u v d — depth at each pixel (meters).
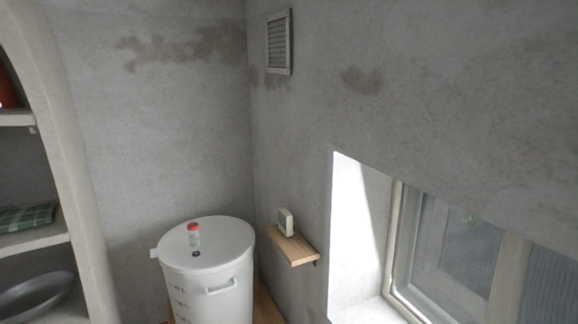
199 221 1.172
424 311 0.825
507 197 0.375
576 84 0.315
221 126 1.199
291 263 0.815
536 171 0.345
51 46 0.855
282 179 1.030
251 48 1.114
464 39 0.396
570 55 0.317
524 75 0.344
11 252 0.782
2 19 0.671
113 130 1.042
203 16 1.060
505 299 0.607
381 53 0.533
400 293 0.889
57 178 0.778
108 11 0.943
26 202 1.000
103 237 1.105
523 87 0.345
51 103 0.746
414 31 0.463
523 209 0.362
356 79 0.599
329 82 0.689
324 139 0.748
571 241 0.335
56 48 0.898
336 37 0.644
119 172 1.090
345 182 0.759
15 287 0.994
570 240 0.336
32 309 0.896
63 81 0.894
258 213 1.347
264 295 1.304
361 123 0.604
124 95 1.028
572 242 0.335
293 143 0.912
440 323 0.748
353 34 0.594
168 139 1.129
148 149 1.109
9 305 1.014
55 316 0.945
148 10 0.987
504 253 0.590
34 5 0.829
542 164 0.340
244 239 1.051
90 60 0.959
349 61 0.613
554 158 0.332
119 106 1.031
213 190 1.261
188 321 0.991
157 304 1.305
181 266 0.916
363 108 0.592
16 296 0.994
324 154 0.757
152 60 1.032
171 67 1.066
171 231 1.103
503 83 0.361
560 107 0.324
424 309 0.788
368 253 0.872
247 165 1.296
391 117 0.531
